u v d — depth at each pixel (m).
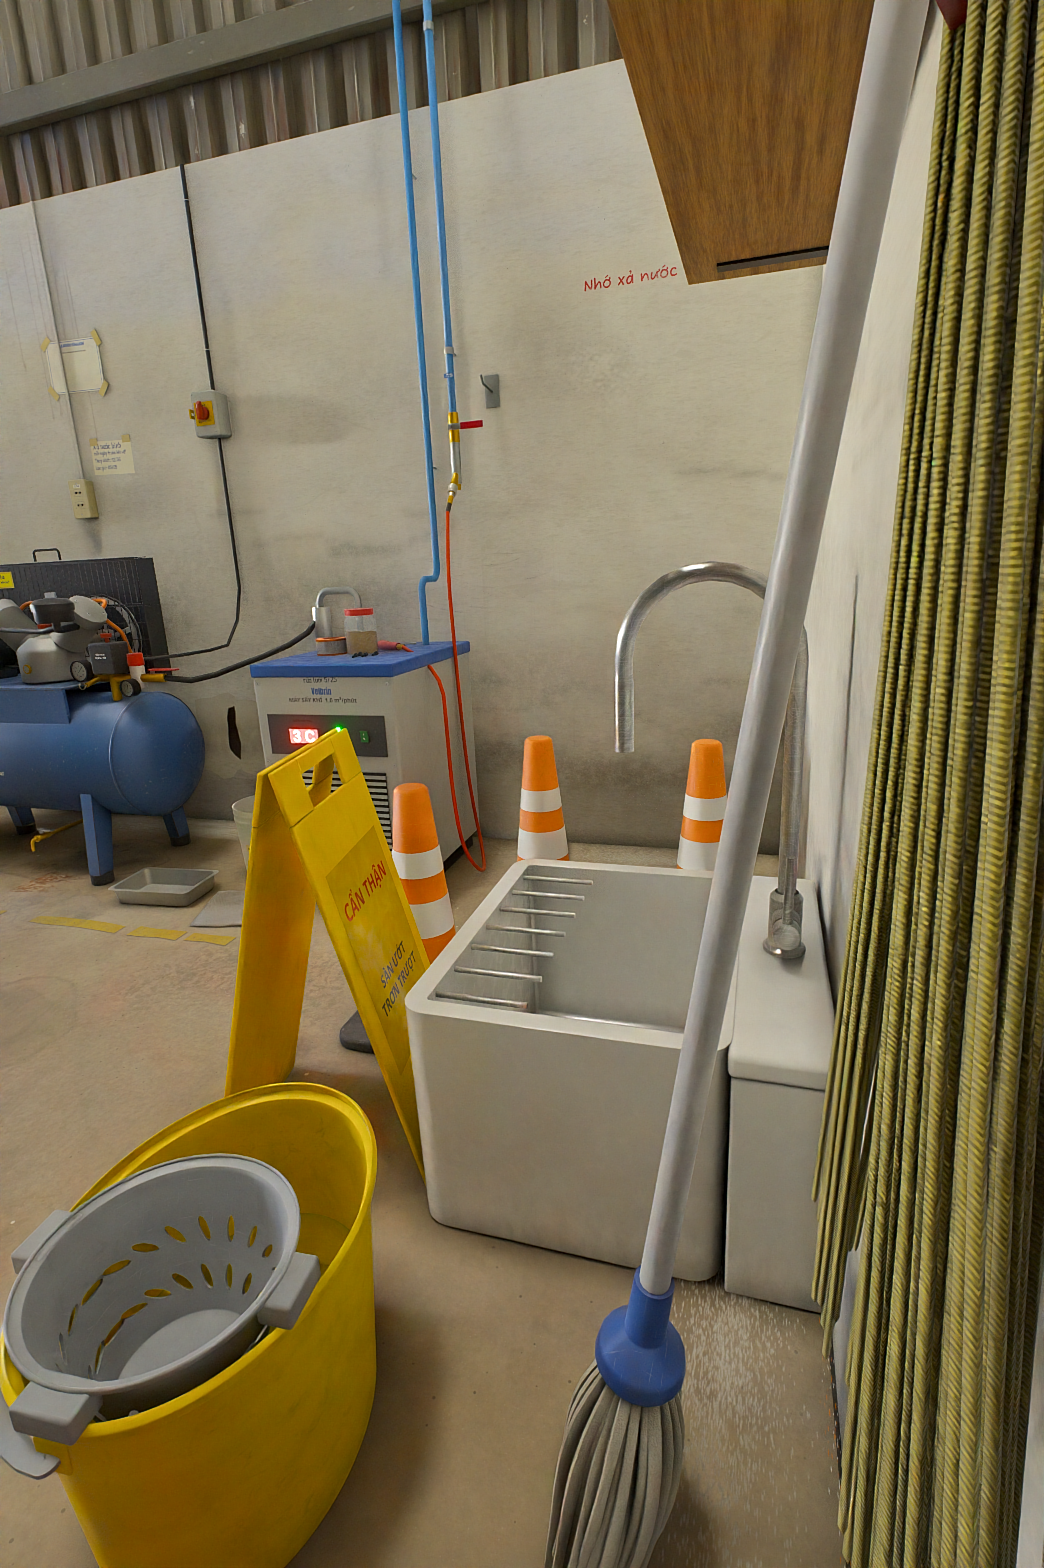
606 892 1.313
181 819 2.475
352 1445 0.728
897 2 0.334
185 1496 0.577
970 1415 0.117
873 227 0.359
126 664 2.124
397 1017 1.074
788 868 0.914
